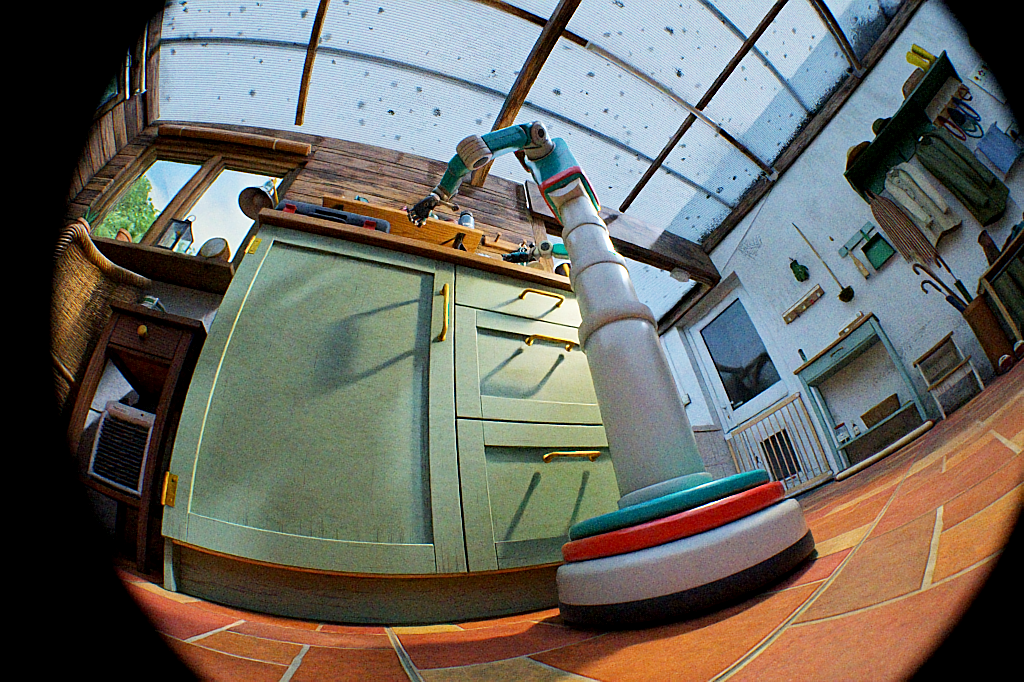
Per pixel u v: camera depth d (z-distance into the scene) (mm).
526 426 772
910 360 1608
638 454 519
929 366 1471
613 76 1960
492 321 911
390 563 469
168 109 1106
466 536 563
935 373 1398
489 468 678
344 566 427
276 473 461
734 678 119
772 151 2639
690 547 324
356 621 409
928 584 93
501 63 1766
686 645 204
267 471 453
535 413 805
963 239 1273
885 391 1743
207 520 335
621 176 2649
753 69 1973
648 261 2869
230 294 574
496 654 271
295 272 704
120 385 565
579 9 1560
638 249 2735
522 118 2102
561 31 1462
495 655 268
